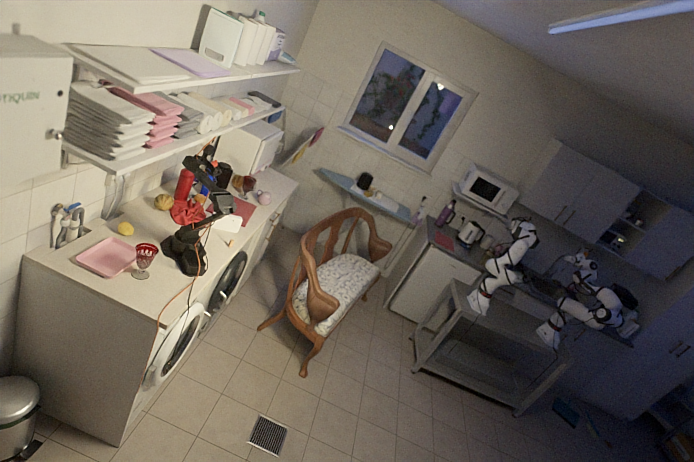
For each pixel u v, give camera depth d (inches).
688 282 137.86
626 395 157.71
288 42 126.41
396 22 134.21
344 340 129.20
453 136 146.55
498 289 143.97
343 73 143.58
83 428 74.28
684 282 139.29
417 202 159.12
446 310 149.41
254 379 101.36
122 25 55.23
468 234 148.53
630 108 126.55
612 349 146.67
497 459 116.31
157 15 61.09
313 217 169.06
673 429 157.70
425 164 153.32
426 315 139.96
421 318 152.62
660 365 149.80
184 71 60.47
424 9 131.35
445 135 147.73
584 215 138.57
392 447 103.22
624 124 135.95
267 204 104.23
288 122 154.08
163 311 61.91
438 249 140.95
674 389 168.28
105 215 74.98
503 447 121.49
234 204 67.73
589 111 136.01
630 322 144.36
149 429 80.20
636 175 142.02
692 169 138.36
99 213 72.74
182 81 56.07
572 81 133.13
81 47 48.19
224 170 98.73
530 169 145.18
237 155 108.80
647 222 140.38
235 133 106.32
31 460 67.73
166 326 60.20
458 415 124.20
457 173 151.88
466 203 156.12
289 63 106.34
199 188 97.18
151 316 60.12
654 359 149.16
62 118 46.32
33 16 42.48
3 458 65.02
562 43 89.02
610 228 149.94
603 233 140.09
